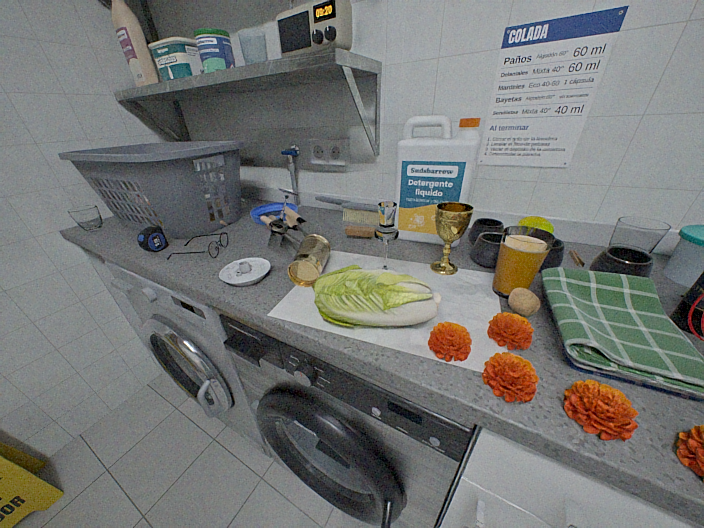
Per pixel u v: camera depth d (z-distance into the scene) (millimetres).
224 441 1154
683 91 515
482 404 332
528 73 608
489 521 458
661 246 622
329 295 437
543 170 680
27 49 850
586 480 311
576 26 541
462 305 502
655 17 492
